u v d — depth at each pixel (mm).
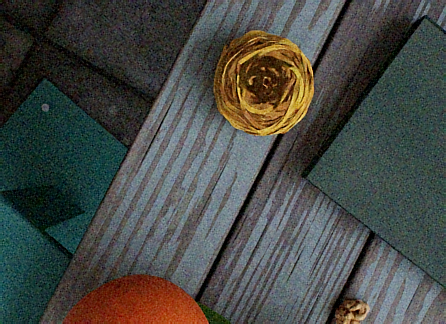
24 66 1017
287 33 336
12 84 1015
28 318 355
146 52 1030
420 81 321
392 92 320
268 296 331
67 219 863
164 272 328
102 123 1022
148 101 1031
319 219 334
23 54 1015
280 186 333
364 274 336
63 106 1003
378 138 319
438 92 322
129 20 1029
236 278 330
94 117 1021
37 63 1016
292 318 332
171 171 329
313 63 338
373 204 318
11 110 1011
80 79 1021
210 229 330
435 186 320
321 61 338
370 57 339
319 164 316
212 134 331
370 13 339
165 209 328
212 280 329
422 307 338
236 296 330
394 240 318
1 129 995
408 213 319
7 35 1014
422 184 320
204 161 331
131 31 1029
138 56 1029
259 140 333
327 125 336
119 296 247
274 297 332
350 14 338
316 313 333
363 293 335
